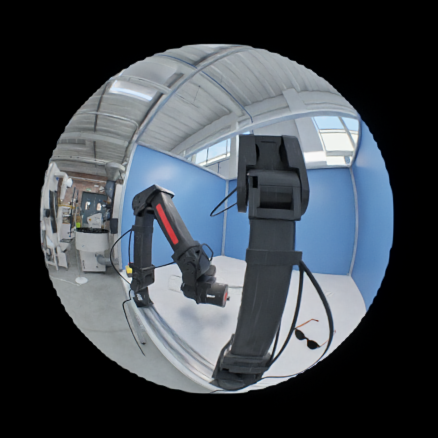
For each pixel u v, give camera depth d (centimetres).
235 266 100.8
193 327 30.6
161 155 82.0
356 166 44.4
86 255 131.9
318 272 72.4
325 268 69.0
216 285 28.2
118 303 100.0
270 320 10.1
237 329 10.9
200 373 11.6
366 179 33.3
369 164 24.6
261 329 10.0
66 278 75.8
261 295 11.1
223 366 8.7
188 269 28.6
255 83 136.2
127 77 52.0
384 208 16.0
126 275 57.4
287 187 12.0
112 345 34.9
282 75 93.6
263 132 180.8
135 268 33.3
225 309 42.5
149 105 191.2
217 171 246.5
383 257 12.6
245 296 11.6
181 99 132.0
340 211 65.2
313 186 81.2
